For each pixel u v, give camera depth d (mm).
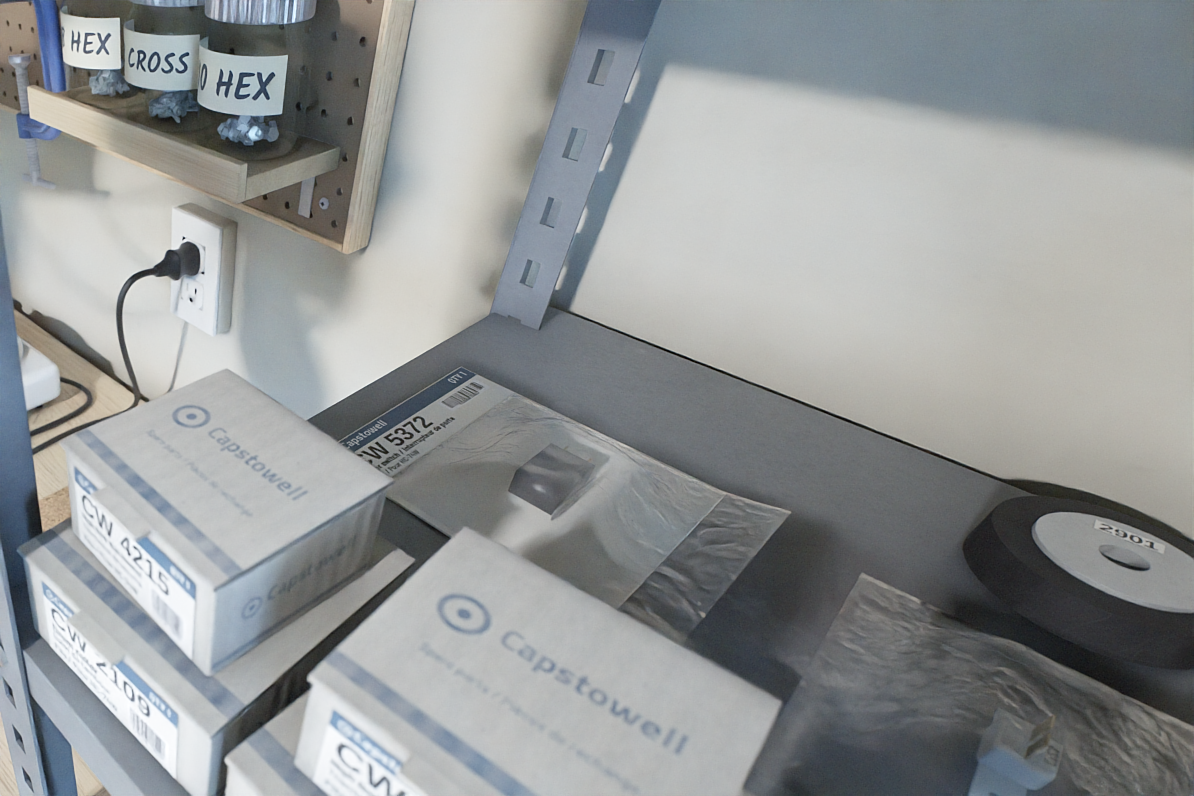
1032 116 326
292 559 223
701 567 328
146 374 966
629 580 321
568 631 191
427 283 591
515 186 508
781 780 255
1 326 253
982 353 367
